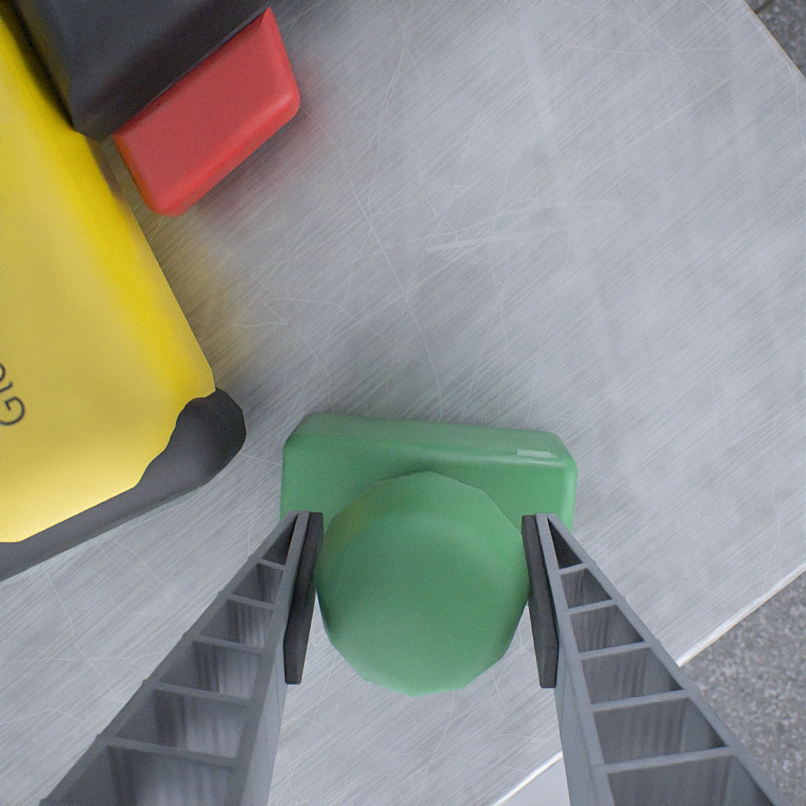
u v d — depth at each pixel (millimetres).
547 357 194
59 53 157
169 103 165
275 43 165
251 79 164
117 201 170
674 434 195
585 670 122
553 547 146
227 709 113
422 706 204
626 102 187
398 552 127
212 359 196
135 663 205
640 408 195
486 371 195
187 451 162
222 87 164
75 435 157
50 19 156
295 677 129
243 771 103
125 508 164
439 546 127
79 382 156
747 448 195
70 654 205
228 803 98
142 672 205
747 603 199
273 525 200
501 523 135
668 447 196
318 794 207
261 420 197
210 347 196
